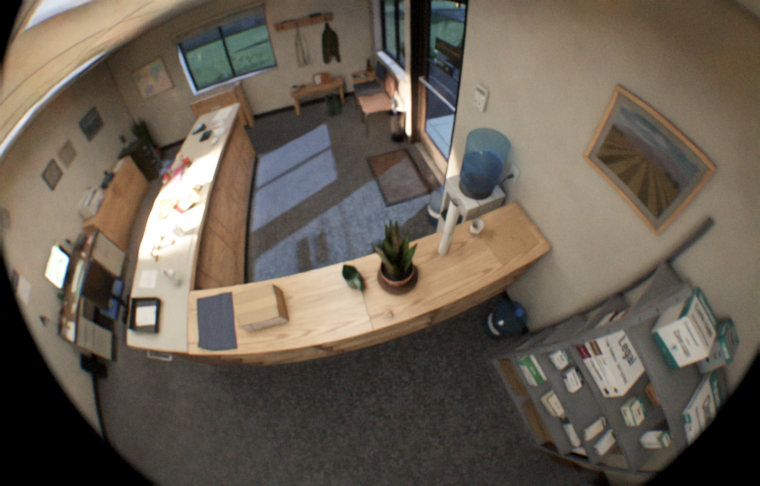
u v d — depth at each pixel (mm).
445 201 1822
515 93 1243
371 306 1017
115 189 1907
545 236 1237
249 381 1181
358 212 2584
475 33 1409
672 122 450
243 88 3701
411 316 978
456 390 1245
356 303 1027
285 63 3747
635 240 650
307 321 943
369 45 4099
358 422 1053
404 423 1056
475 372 1343
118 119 2398
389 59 3623
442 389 1263
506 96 1325
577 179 953
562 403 578
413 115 3132
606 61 658
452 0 1722
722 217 258
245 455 591
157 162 3045
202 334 779
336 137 3622
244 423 855
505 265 1142
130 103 2663
